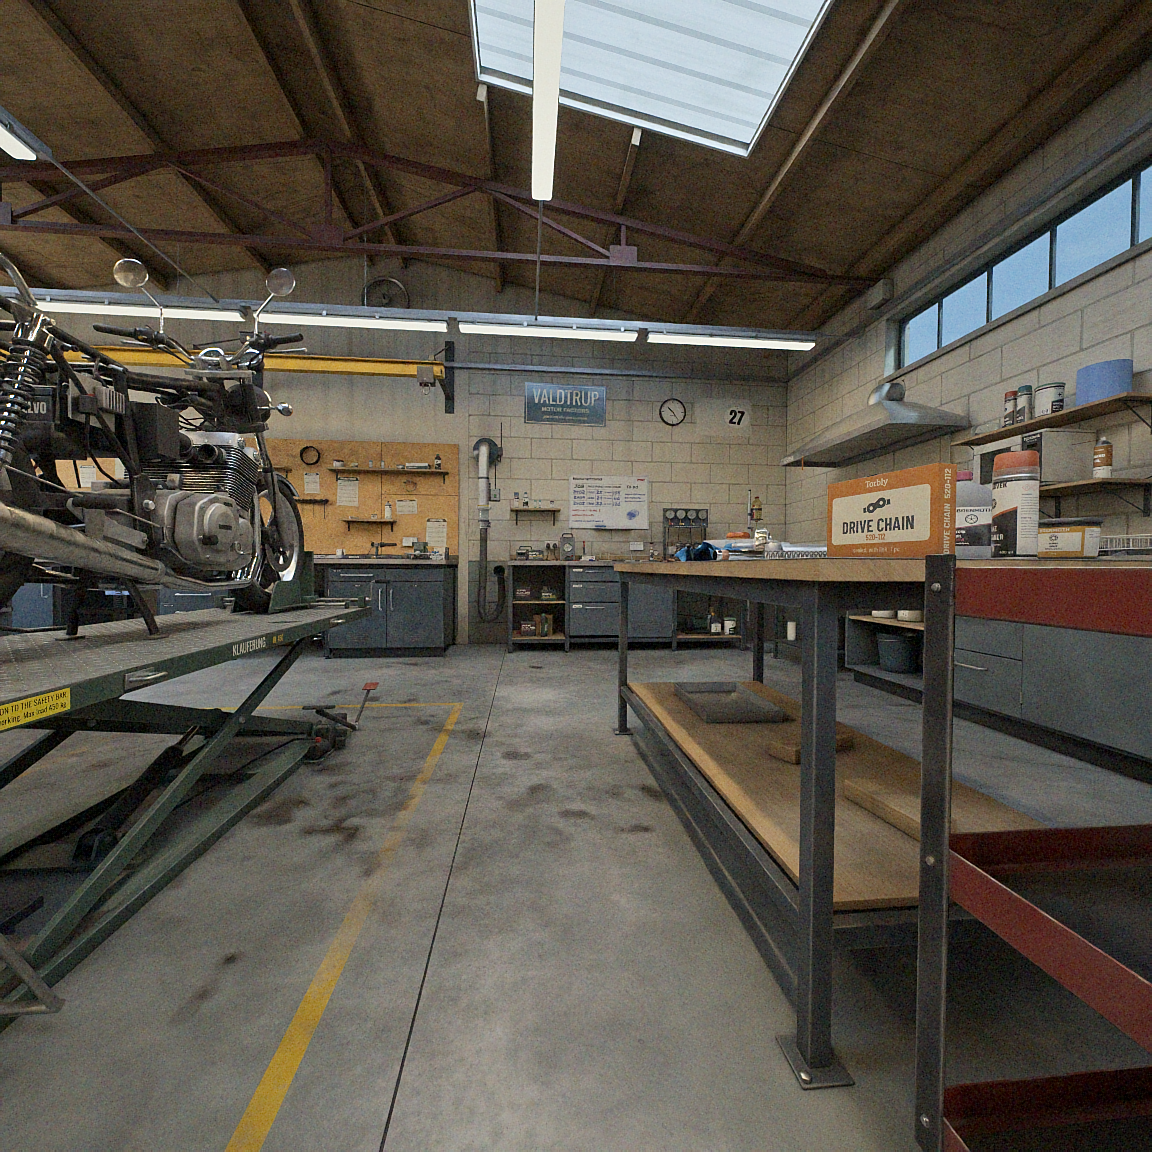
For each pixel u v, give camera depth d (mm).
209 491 1737
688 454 5549
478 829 1574
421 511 5240
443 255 3733
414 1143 717
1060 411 2530
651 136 3286
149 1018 912
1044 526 994
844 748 1582
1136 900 551
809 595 823
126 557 1249
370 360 4243
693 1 2558
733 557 1440
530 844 1490
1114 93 2505
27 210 3450
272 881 1309
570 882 1312
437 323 3926
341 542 5167
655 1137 726
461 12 2755
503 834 1545
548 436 5392
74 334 4915
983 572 532
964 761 2154
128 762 2088
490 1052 852
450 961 1048
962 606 557
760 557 1454
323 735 2178
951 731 609
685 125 3231
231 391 2077
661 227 3874
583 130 3338
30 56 2939
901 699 3171
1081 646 2115
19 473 1142
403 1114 755
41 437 1201
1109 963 416
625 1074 816
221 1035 880
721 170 3442
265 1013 923
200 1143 715
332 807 1711
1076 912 532
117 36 2918
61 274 4690
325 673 3829
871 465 4260
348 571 4402
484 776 1971
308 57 3194
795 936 1125
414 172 3717
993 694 2513
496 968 1030
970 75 2589
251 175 3998
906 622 3232
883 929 833
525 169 3760
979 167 2936
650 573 1898
